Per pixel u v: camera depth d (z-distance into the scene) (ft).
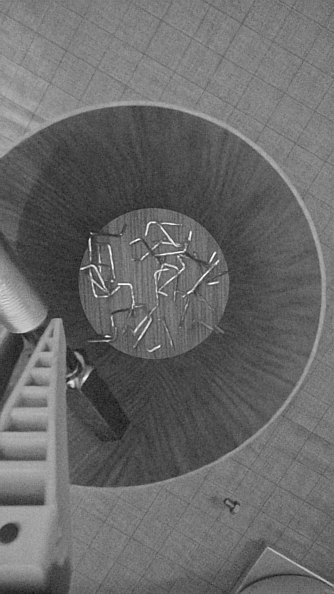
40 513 0.277
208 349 1.609
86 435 1.075
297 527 1.892
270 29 1.666
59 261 1.503
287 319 0.960
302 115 1.696
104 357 1.633
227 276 1.733
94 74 1.724
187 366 1.583
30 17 1.713
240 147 0.743
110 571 1.969
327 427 1.833
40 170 0.953
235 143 0.741
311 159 1.712
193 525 1.920
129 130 0.864
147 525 1.933
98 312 1.780
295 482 1.869
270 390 0.930
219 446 0.930
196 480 1.895
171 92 1.714
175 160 1.017
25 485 0.322
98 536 1.953
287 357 0.914
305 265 0.813
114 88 1.725
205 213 1.453
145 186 1.349
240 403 1.029
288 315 0.955
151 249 1.716
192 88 1.708
